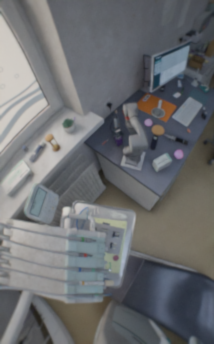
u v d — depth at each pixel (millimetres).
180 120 1274
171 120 1295
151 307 951
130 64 1155
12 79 736
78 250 623
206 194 1736
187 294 987
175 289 995
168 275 1058
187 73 1578
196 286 1009
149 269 1127
